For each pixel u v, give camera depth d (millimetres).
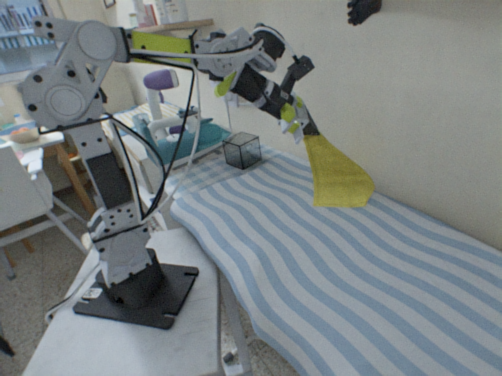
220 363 435
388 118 588
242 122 1111
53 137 1773
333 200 616
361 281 430
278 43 517
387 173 642
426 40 475
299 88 772
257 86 517
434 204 577
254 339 1251
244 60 474
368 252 478
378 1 501
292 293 425
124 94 2653
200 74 1261
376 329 364
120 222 435
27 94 321
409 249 474
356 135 673
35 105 329
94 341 464
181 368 412
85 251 1499
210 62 445
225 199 671
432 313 374
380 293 409
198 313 487
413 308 383
